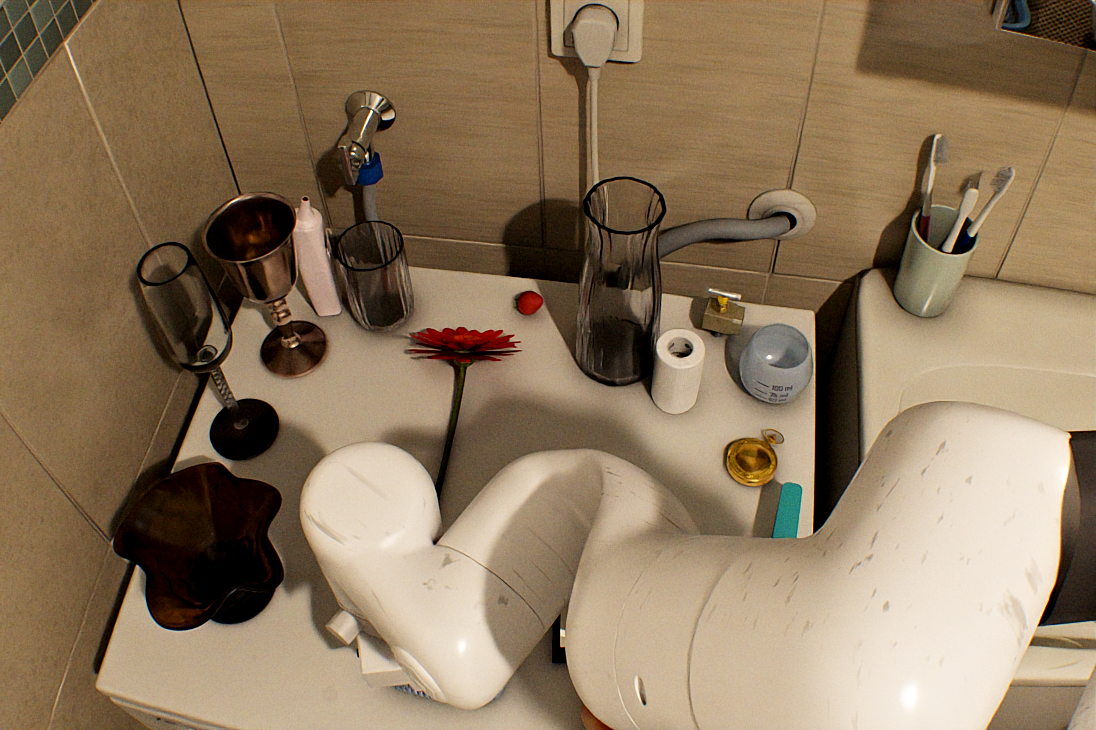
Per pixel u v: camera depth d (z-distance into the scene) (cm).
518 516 49.1
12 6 62.3
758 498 85.2
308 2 86.1
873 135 87.9
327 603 80.4
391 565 48.0
